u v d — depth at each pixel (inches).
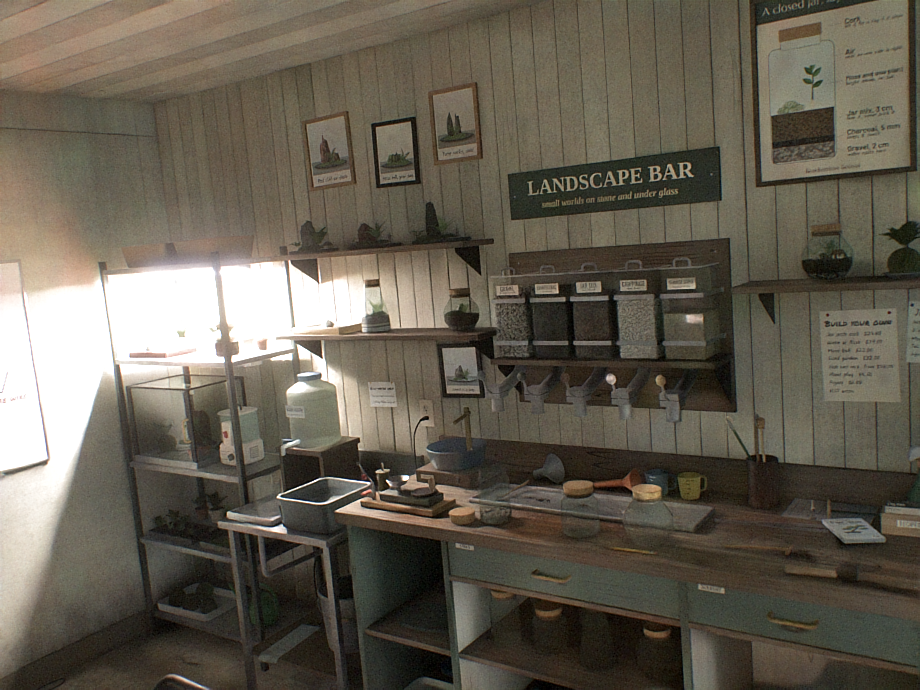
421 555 131.55
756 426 101.40
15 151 144.15
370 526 113.47
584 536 99.29
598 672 103.46
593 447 122.02
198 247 142.86
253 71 144.29
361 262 142.09
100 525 157.46
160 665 151.56
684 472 110.96
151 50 124.21
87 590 155.41
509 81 120.95
